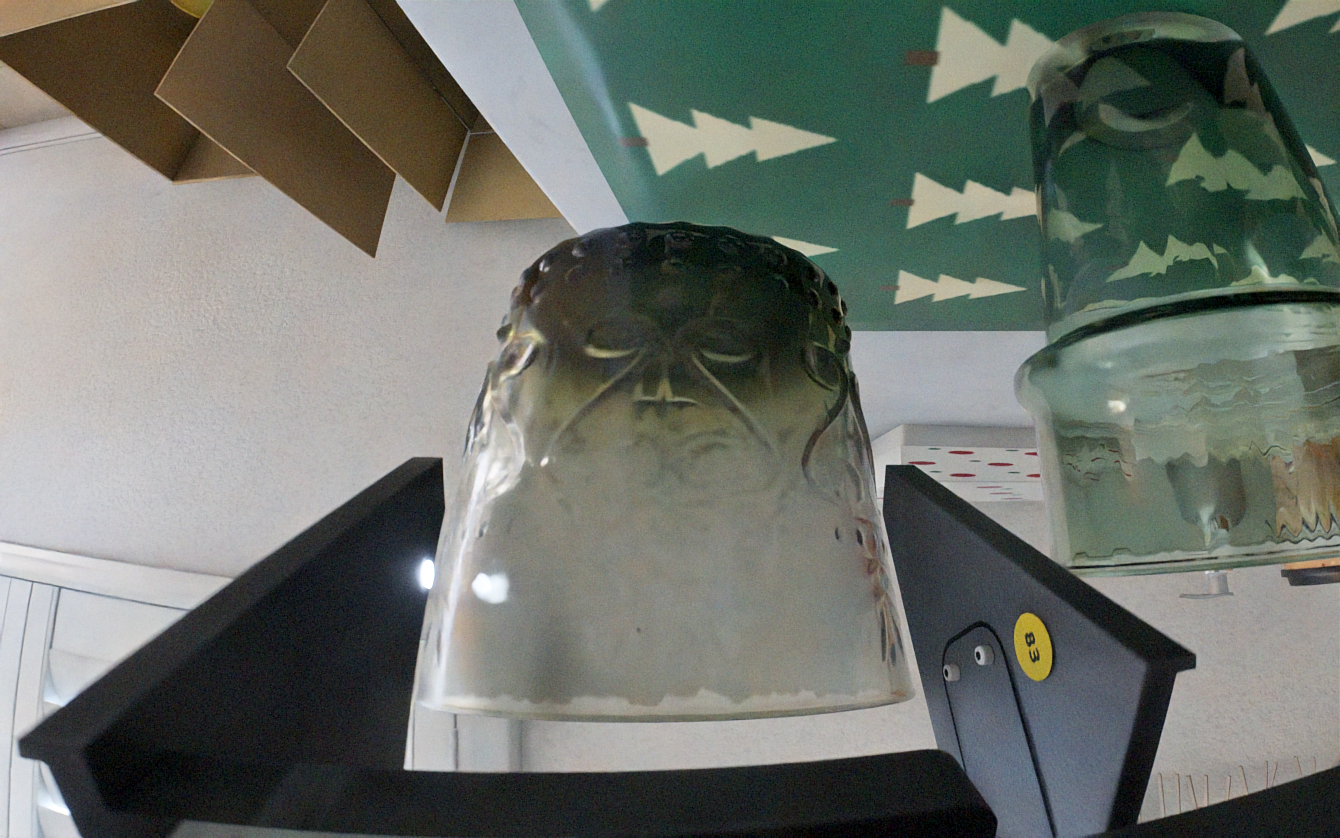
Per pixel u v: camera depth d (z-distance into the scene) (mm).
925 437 539
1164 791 598
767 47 156
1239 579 699
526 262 847
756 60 160
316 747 51
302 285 825
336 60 572
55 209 879
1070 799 58
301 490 704
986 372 414
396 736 70
